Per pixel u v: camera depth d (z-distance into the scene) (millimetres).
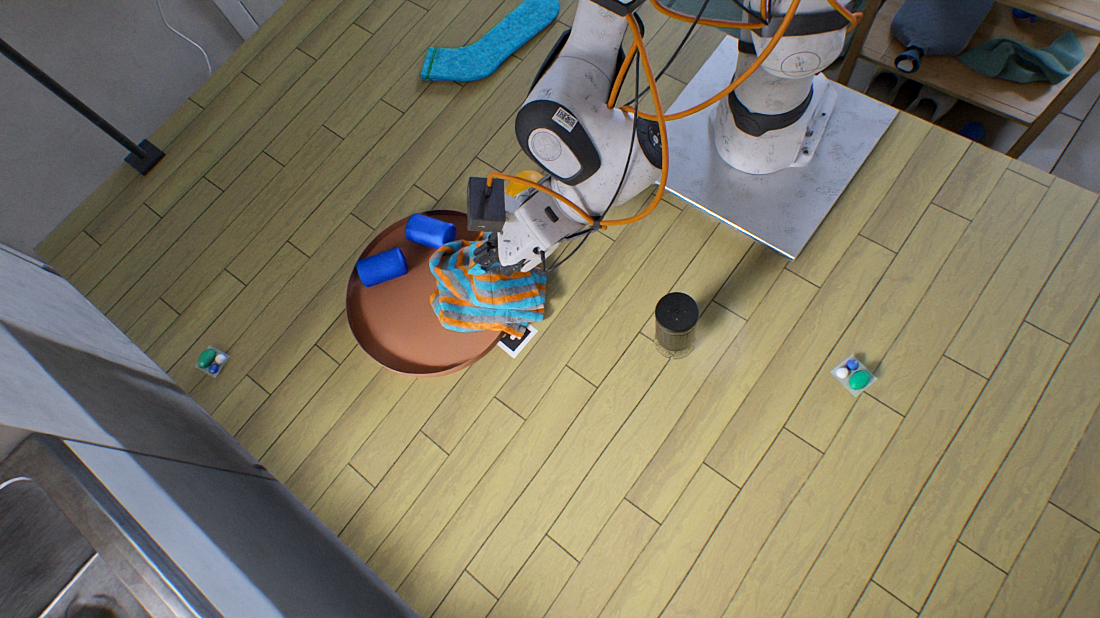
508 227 947
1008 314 981
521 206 828
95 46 1762
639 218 747
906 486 919
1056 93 1723
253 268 1219
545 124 751
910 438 940
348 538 1012
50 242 1314
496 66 1290
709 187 1118
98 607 1151
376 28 1390
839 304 1025
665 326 917
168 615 867
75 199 1934
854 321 1012
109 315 1230
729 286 1063
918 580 877
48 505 1056
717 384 1009
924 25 1795
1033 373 947
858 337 1002
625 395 1025
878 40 1865
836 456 946
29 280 1713
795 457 954
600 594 929
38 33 1647
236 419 1113
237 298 1200
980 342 973
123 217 1309
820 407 974
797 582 897
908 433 943
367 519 1018
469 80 1289
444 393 1073
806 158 1098
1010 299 989
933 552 886
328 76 1362
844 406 969
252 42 1430
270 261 1219
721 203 1103
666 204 1134
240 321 1182
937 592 869
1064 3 1463
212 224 1270
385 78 1336
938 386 960
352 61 1367
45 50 1677
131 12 1787
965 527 891
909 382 968
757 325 1033
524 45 1311
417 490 1022
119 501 996
